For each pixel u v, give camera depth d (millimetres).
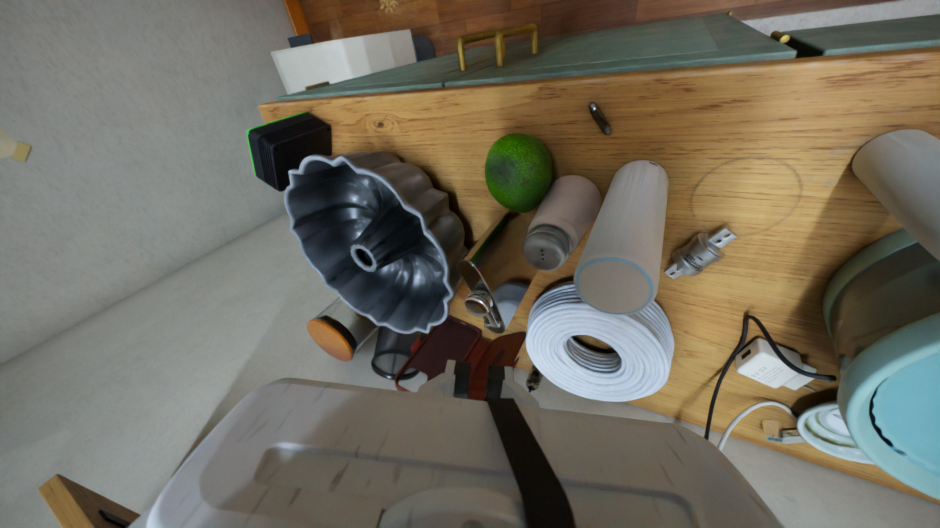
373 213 490
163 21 925
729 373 385
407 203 335
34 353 800
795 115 236
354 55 862
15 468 553
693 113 261
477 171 382
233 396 613
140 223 957
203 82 1028
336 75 880
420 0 1043
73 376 715
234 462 107
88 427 601
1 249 755
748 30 379
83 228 861
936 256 160
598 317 356
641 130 284
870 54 212
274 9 1170
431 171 413
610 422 143
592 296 211
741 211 285
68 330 859
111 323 858
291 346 700
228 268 1013
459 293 529
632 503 110
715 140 265
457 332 559
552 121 313
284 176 422
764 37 314
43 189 793
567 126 309
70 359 763
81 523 326
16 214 765
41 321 826
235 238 1185
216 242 1137
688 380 419
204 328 789
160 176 977
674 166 288
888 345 198
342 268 523
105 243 901
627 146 296
